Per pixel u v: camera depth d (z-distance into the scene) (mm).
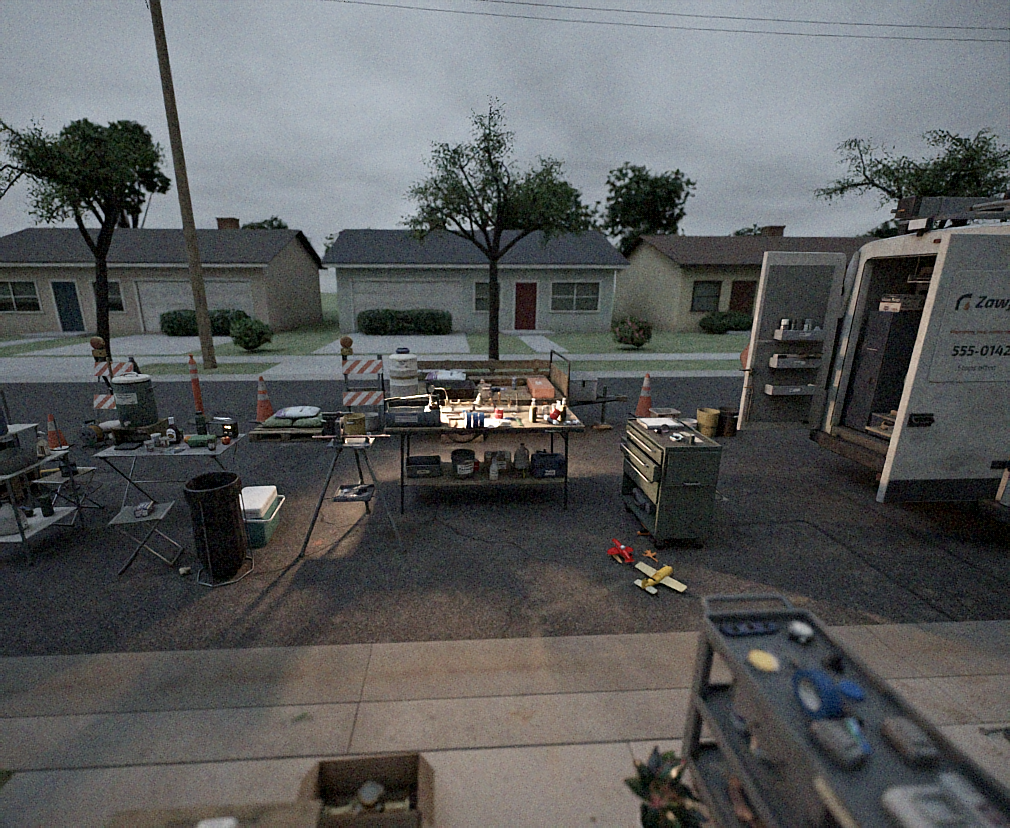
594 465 5576
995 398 3349
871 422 4897
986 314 3172
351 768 1927
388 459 5757
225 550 3326
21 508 4450
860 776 1264
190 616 3041
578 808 1918
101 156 10537
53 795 1964
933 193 11505
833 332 5033
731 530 4111
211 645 2798
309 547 3837
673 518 3682
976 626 2963
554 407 4712
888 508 4518
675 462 3529
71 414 7706
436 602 3178
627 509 4432
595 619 3019
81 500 4250
